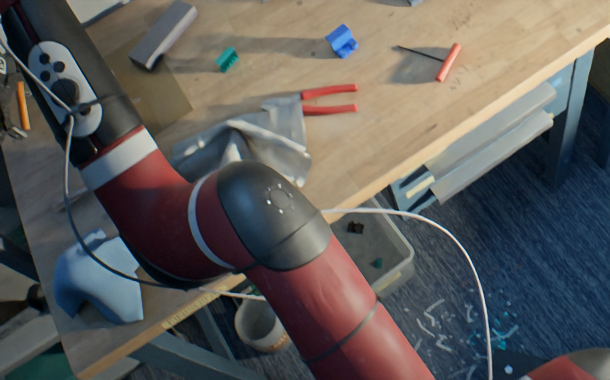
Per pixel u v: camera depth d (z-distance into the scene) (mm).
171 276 614
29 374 1369
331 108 1087
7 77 732
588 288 1753
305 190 1011
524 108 1281
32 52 582
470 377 1598
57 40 597
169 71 1128
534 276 1769
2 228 1168
